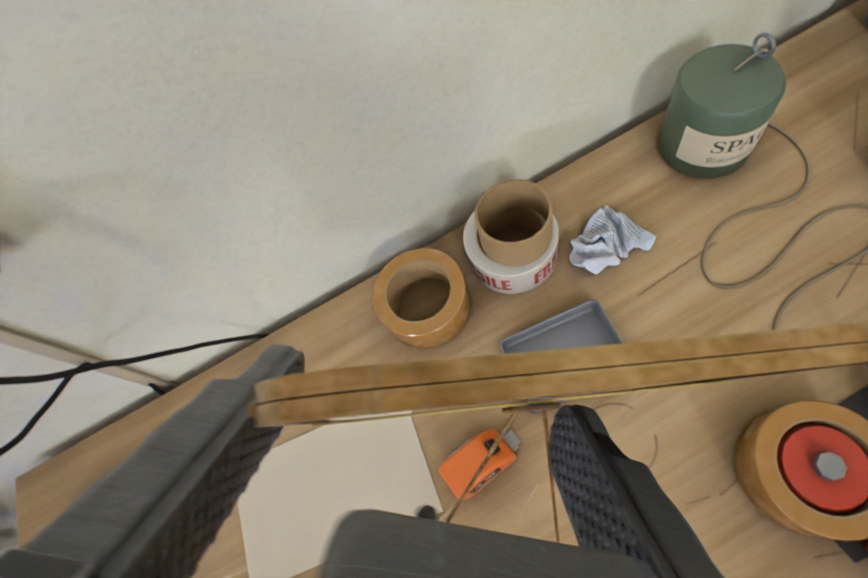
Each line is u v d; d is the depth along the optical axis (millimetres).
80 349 502
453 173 555
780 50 616
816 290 487
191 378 642
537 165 621
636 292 527
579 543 127
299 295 606
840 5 652
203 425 101
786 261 505
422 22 386
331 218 520
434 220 612
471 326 552
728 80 481
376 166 490
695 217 548
